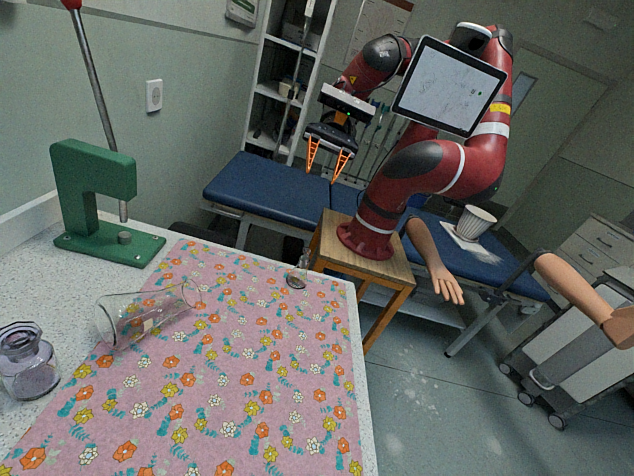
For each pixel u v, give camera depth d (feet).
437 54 2.083
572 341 4.936
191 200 4.824
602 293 4.618
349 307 2.195
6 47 1.385
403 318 6.671
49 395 1.181
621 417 6.311
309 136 2.042
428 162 2.240
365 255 2.883
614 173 10.073
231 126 5.993
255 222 4.444
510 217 14.034
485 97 2.327
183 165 4.027
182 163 3.971
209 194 4.111
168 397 1.300
